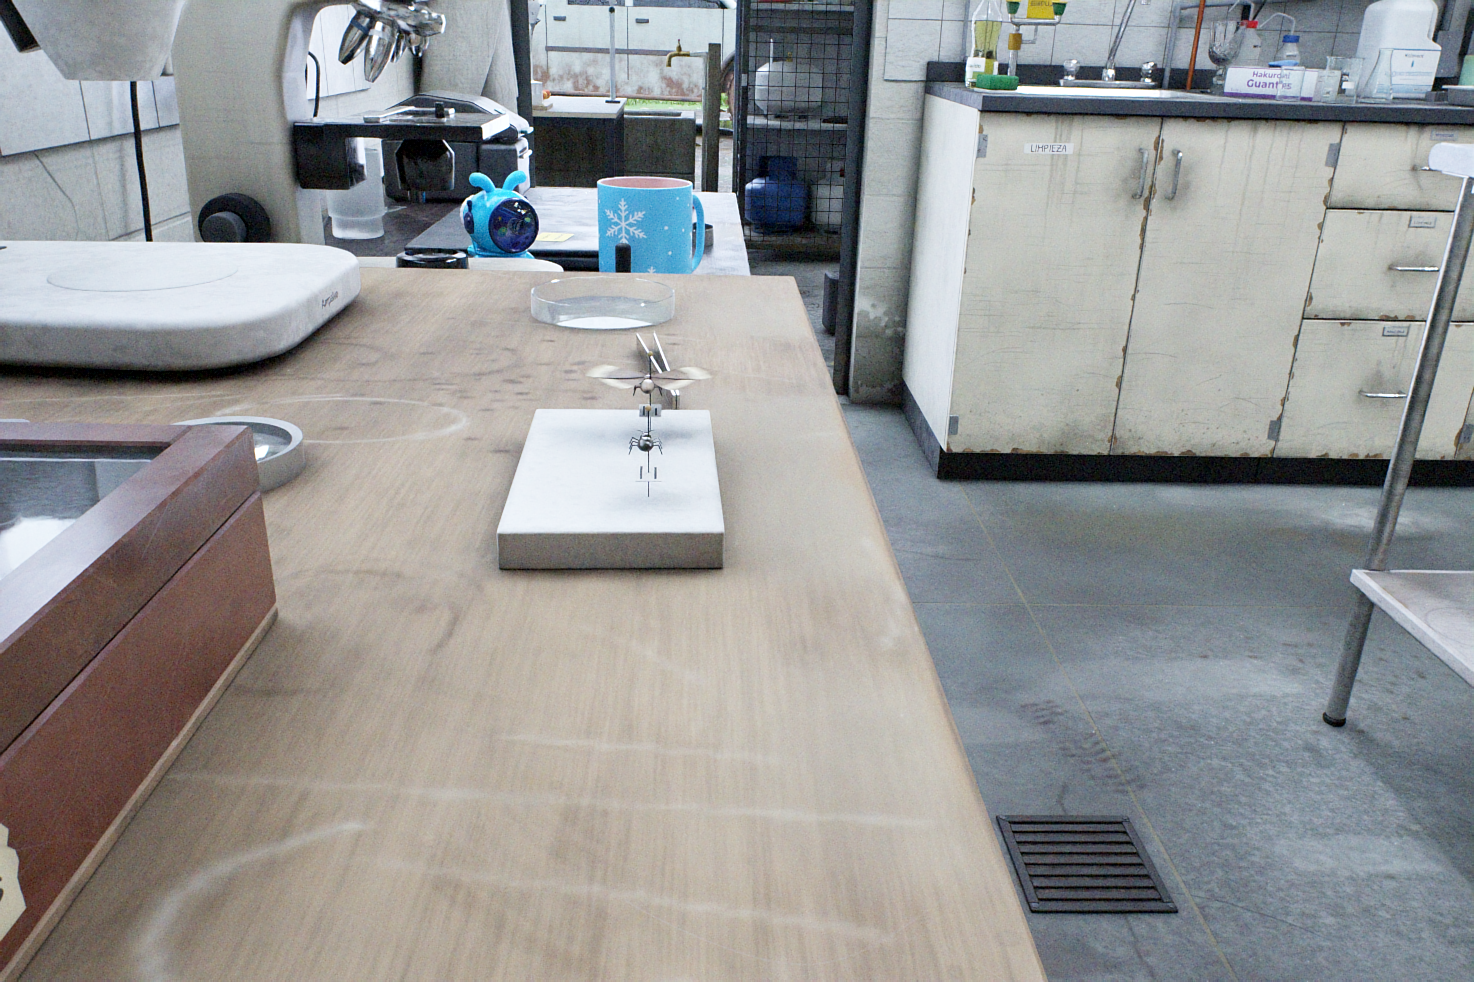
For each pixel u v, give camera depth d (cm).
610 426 47.5
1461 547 252.6
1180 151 245.6
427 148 99.2
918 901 24.0
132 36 57.4
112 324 54.7
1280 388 270.0
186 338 55.0
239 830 25.5
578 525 38.0
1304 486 284.7
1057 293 259.6
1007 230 253.8
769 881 24.5
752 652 33.4
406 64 227.9
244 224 95.6
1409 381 270.4
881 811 26.8
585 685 31.5
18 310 55.4
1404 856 155.6
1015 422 271.0
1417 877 151.7
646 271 114.0
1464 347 267.6
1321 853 155.7
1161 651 205.9
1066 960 136.3
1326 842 157.9
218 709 29.9
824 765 28.4
